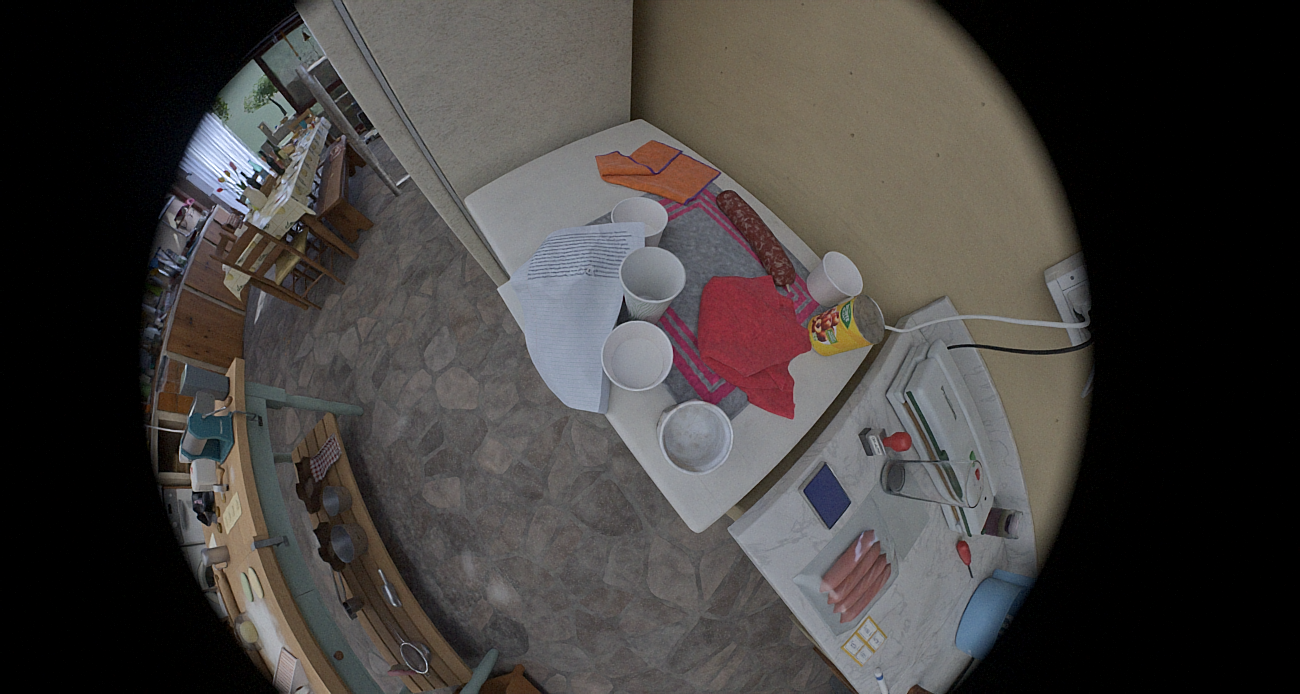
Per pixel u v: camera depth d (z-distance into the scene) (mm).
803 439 395
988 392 238
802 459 332
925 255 293
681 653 834
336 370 1270
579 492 1091
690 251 429
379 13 122
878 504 276
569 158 517
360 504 872
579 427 1173
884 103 202
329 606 791
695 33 346
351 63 158
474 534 1028
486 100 365
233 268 650
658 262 323
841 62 206
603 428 1172
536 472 1118
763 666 766
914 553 239
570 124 522
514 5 222
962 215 196
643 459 344
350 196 1815
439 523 1036
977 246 194
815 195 436
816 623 228
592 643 865
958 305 268
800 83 291
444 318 1347
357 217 1467
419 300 1387
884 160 268
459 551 1000
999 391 222
